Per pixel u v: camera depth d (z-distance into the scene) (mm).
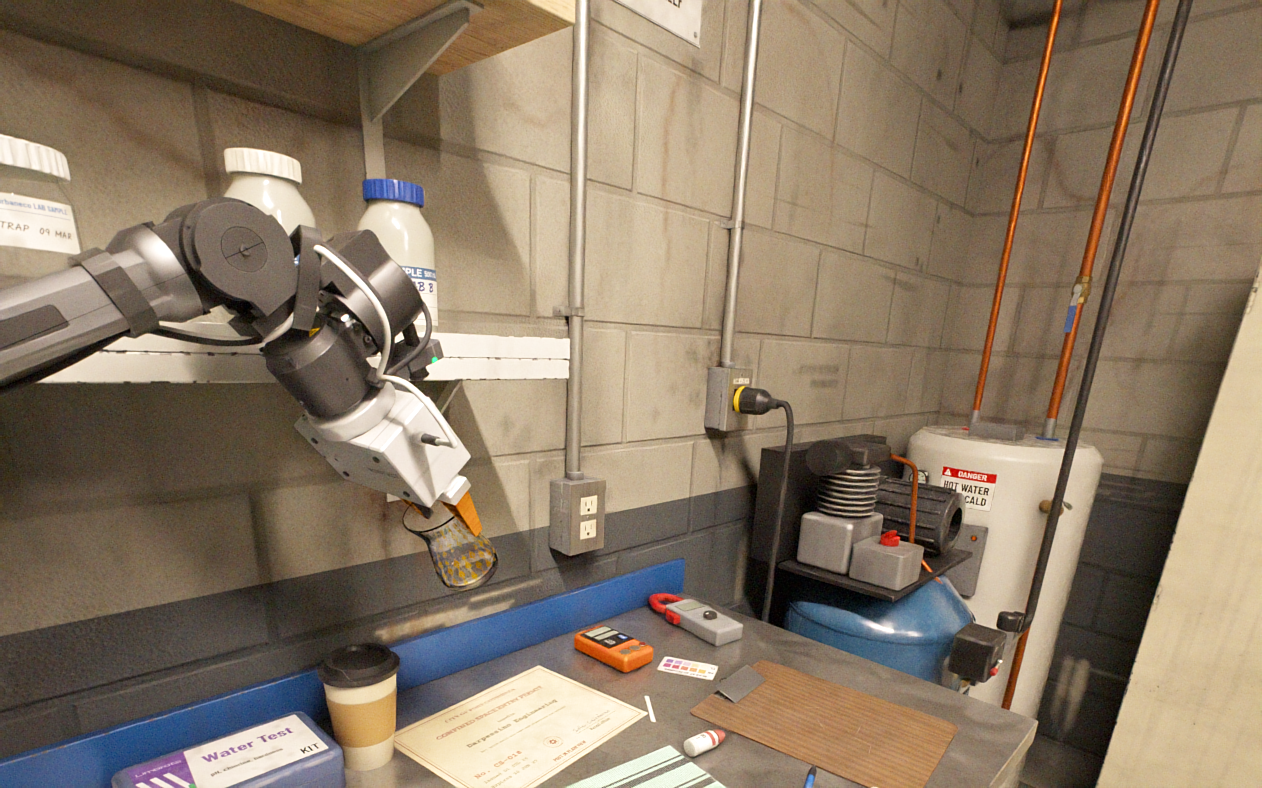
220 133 680
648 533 1325
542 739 883
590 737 894
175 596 751
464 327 929
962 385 2226
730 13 1145
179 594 753
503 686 1010
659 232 1150
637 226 1111
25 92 579
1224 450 1491
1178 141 1761
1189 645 1601
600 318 1102
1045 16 1896
